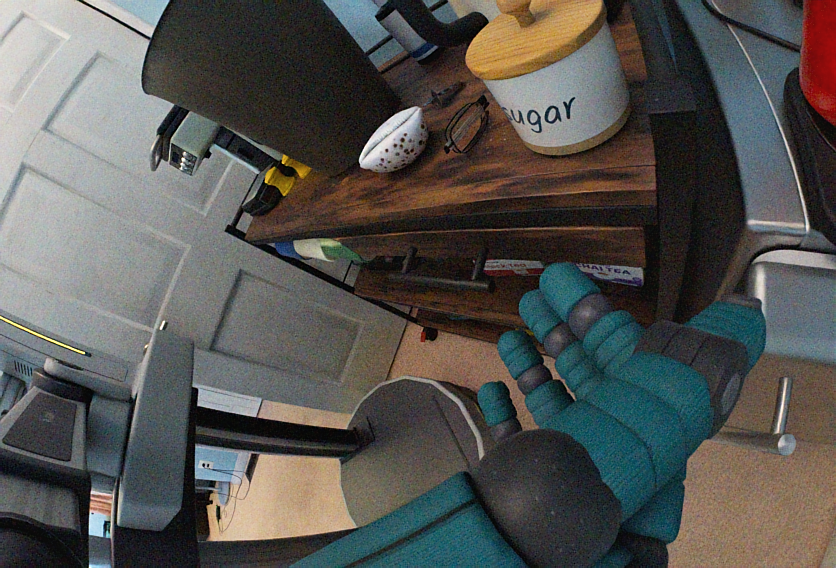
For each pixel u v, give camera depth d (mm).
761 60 84
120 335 664
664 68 88
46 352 360
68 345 410
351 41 304
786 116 74
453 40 213
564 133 150
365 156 291
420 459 815
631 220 152
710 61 117
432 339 1248
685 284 446
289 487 1561
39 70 373
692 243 357
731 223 122
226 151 636
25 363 325
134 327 692
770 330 77
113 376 458
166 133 440
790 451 62
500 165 207
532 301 99
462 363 1137
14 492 69
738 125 101
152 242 715
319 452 904
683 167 97
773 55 76
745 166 97
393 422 939
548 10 117
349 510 904
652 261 411
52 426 171
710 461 465
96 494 2392
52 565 52
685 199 112
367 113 346
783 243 83
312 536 613
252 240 705
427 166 271
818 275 61
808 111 54
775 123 81
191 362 491
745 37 92
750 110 94
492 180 207
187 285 791
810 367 61
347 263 1171
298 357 1067
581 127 142
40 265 493
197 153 486
